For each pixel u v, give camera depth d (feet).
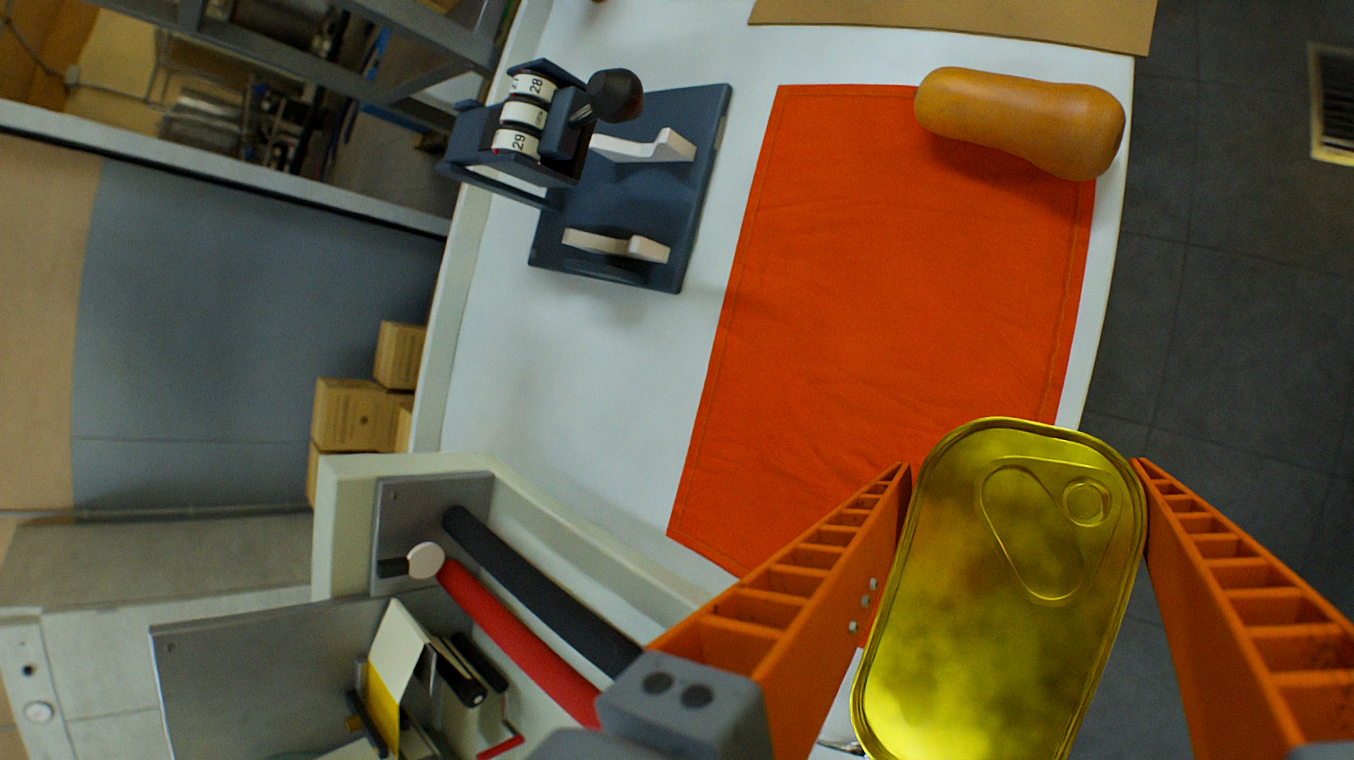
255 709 1.106
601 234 1.616
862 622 0.329
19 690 2.416
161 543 4.536
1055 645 0.324
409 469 1.534
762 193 1.329
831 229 1.208
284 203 5.609
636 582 1.322
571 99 1.094
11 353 3.267
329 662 1.301
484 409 1.982
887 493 0.409
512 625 1.373
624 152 1.501
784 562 0.329
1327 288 2.174
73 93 13.042
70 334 3.806
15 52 10.073
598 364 1.621
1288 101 2.303
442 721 1.665
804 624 0.245
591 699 1.161
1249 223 2.502
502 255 2.016
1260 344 2.437
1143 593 2.705
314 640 1.256
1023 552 0.357
